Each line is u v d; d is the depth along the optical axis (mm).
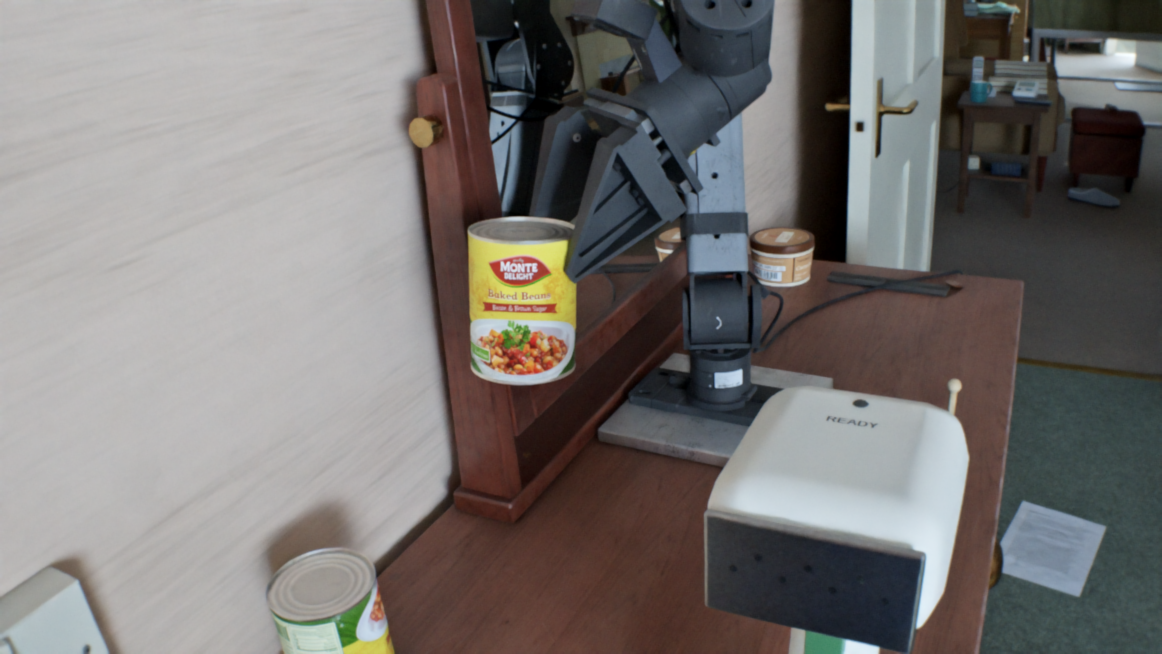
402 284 779
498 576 751
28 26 445
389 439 789
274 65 612
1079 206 4325
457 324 761
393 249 761
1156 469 2225
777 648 649
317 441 704
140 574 560
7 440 467
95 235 504
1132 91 7217
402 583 750
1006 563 1959
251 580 654
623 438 924
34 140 460
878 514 331
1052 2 5033
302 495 695
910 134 2079
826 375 1039
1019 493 2198
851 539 326
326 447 715
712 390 928
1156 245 3751
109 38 492
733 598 360
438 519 834
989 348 1069
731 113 624
